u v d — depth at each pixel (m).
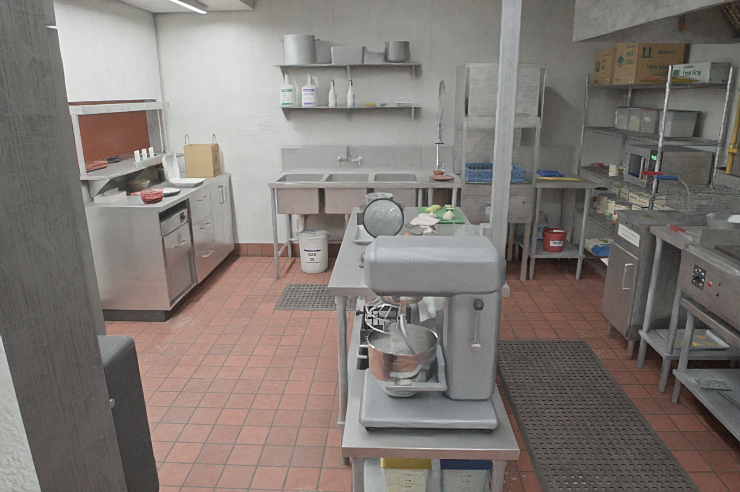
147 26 4.727
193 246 4.342
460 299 1.679
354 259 2.449
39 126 0.422
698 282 2.484
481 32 4.776
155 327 3.849
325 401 2.908
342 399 2.294
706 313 2.504
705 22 3.133
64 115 1.217
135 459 0.613
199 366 3.290
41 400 0.426
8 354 0.387
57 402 0.447
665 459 2.386
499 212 1.938
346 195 4.661
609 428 2.624
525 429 2.632
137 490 0.617
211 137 5.178
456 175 5.013
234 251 5.525
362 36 4.835
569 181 4.554
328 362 3.334
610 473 2.307
